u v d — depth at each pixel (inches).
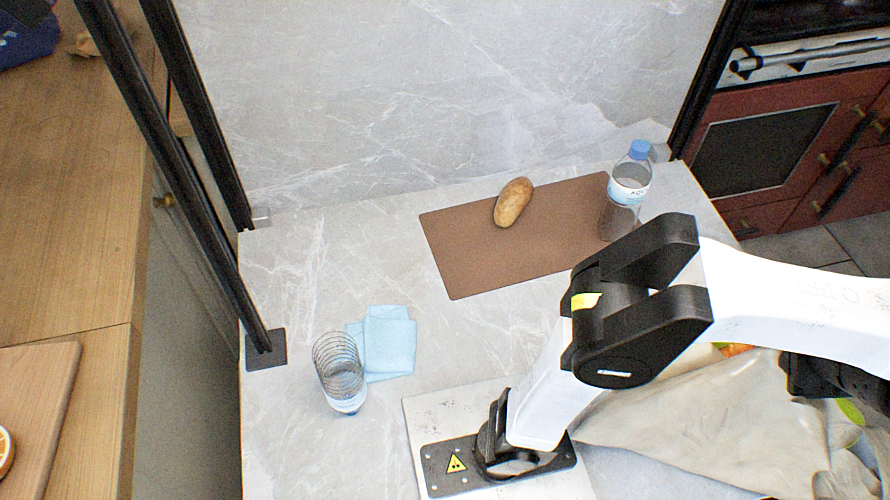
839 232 80.26
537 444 24.27
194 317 47.85
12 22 44.21
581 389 20.22
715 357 28.89
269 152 36.53
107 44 17.67
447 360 34.24
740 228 70.68
